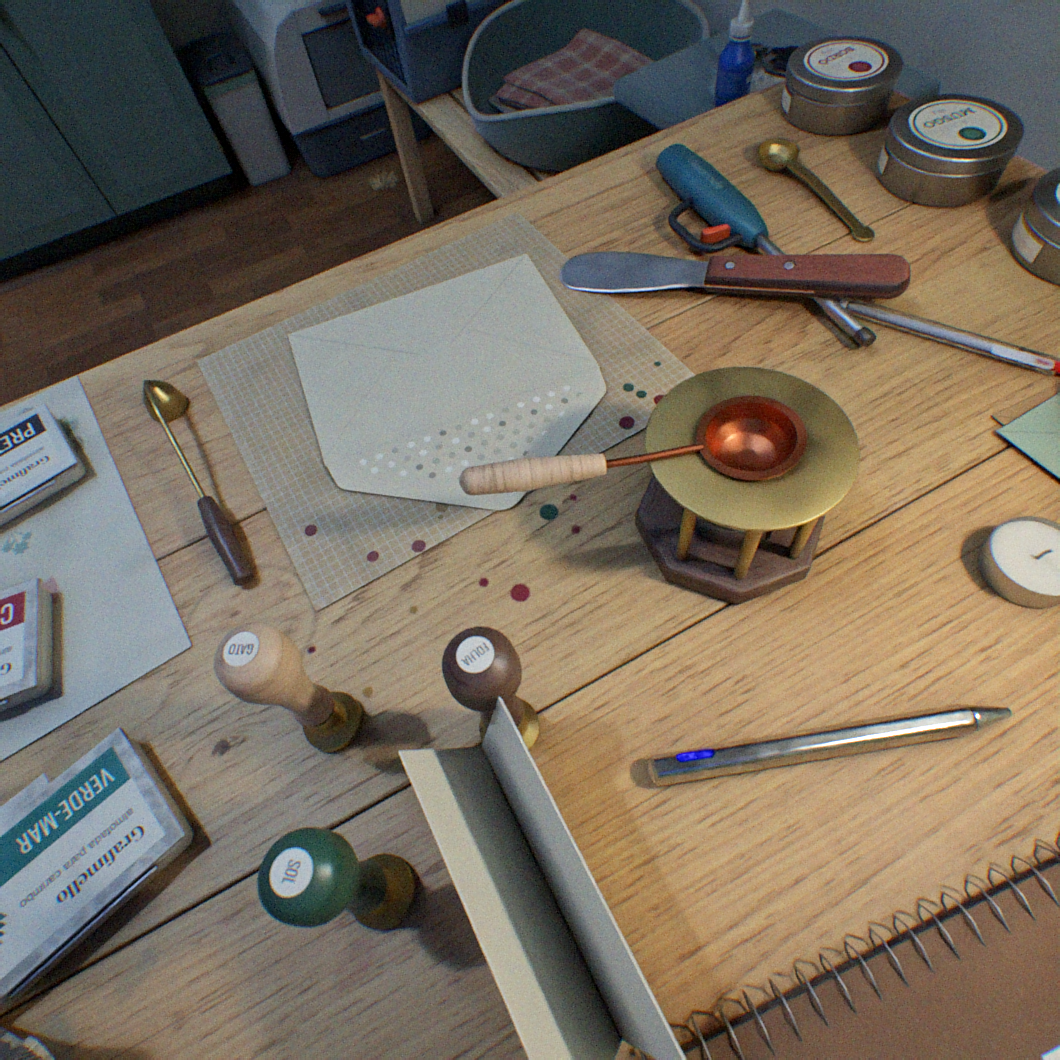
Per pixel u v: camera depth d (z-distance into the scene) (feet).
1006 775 0.856
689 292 1.378
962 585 0.993
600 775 0.909
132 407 1.377
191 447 1.302
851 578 1.017
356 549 1.135
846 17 2.946
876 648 0.958
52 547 1.207
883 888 0.807
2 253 5.541
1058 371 1.156
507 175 3.633
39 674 1.034
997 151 1.337
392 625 1.059
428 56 3.914
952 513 1.056
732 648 0.980
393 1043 0.780
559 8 3.882
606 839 0.867
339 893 0.622
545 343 1.336
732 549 1.027
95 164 5.393
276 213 5.961
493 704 0.716
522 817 0.815
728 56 2.458
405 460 1.216
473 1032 0.777
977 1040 0.687
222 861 0.904
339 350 1.389
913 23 2.704
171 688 1.043
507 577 1.081
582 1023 0.689
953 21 2.569
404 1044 0.778
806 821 0.853
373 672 1.021
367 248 5.555
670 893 0.828
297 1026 0.798
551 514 1.133
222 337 1.461
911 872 0.813
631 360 1.293
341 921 0.851
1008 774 0.857
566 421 1.225
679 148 1.527
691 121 1.701
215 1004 0.819
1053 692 0.902
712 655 0.978
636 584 1.051
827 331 1.283
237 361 1.411
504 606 1.055
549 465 0.883
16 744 1.019
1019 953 0.720
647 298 1.382
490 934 0.629
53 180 5.339
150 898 0.889
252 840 0.914
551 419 1.231
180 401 1.343
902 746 0.887
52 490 1.258
